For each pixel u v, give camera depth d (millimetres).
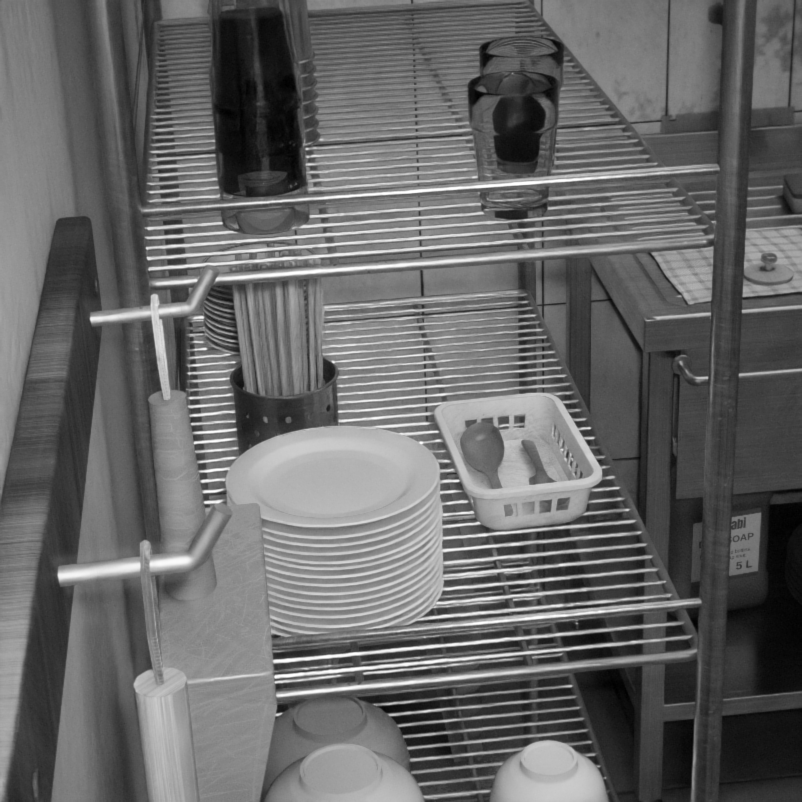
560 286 2878
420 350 2899
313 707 1786
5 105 851
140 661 1423
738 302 1273
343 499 1445
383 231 1314
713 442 1323
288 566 1409
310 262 1590
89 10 1135
